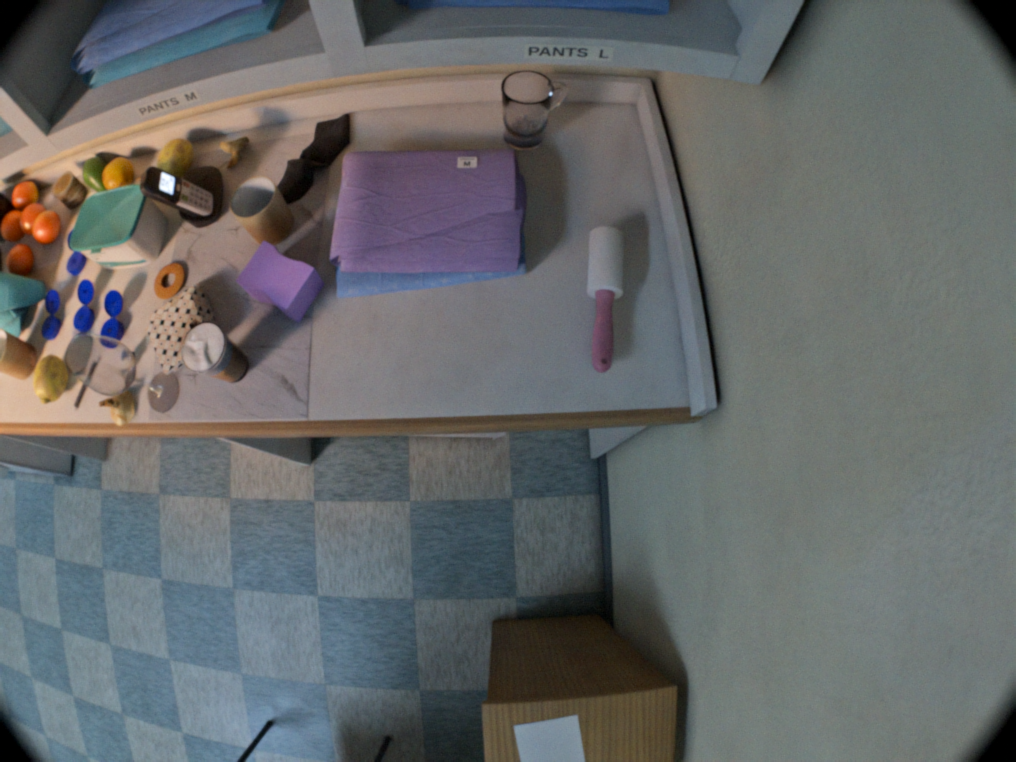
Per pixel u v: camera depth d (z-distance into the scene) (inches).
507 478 64.28
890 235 13.14
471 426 30.00
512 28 16.84
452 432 30.76
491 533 62.69
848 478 16.24
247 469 63.97
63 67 16.24
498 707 30.29
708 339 29.86
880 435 14.42
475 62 17.98
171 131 33.22
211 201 32.21
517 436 65.50
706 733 26.86
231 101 32.63
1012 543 8.07
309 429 29.80
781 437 21.50
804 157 17.45
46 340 31.01
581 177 33.96
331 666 58.17
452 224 30.54
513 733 29.81
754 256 23.17
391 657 58.73
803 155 17.49
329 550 61.81
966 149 8.91
